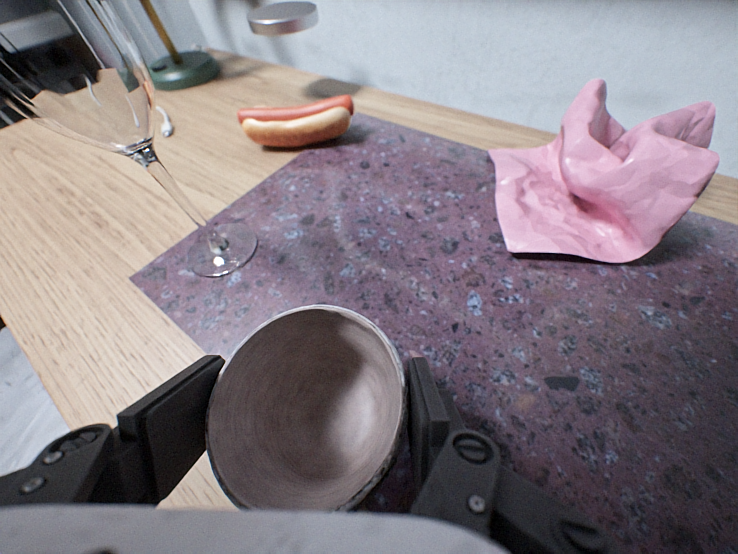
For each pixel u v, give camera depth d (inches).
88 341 7.35
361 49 14.75
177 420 3.28
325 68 16.96
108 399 6.46
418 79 14.10
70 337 7.46
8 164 12.78
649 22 8.63
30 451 10.42
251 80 16.41
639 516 4.68
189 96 15.71
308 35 16.02
